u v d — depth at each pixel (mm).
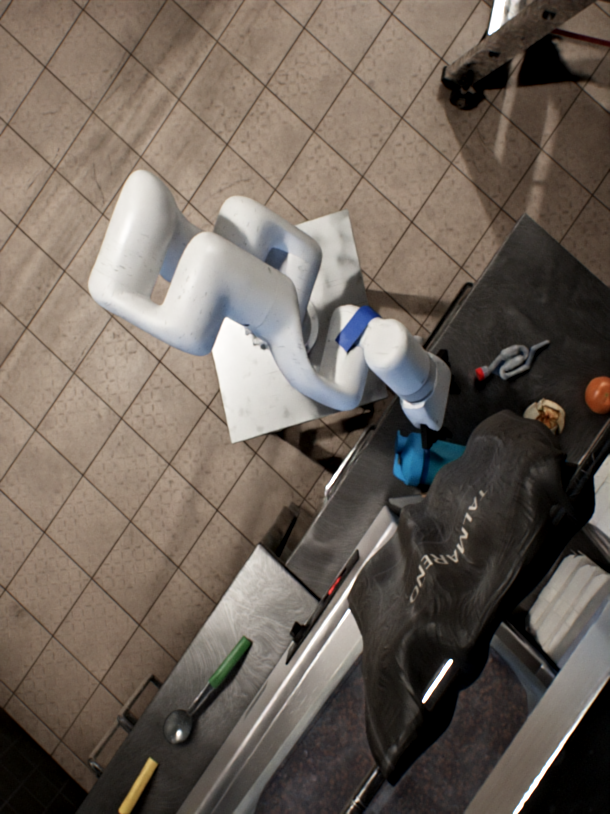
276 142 2414
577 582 1329
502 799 341
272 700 1254
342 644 1248
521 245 1476
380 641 615
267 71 2420
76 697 2420
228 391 1503
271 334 1028
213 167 2424
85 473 2431
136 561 2417
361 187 2397
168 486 2415
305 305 1215
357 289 1493
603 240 2353
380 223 2392
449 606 549
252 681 1491
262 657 1491
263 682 1490
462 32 2388
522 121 2373
